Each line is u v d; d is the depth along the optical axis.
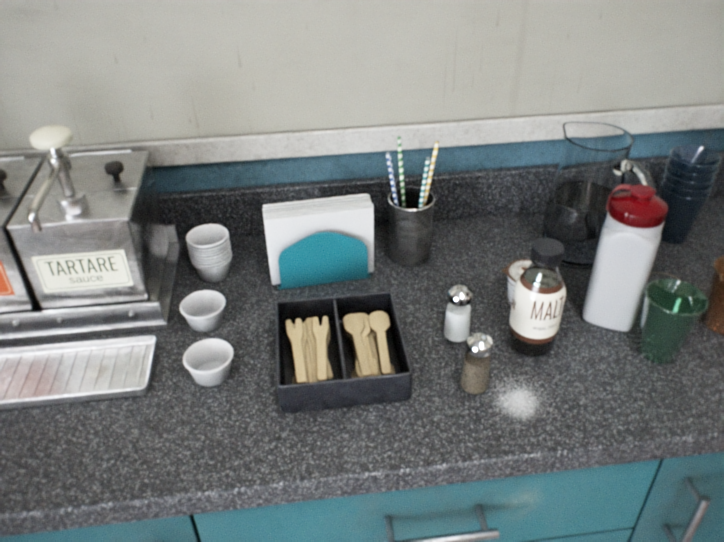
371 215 1.000
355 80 1.043
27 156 1.034
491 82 1.074
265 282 1.053
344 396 0.825
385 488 0.775
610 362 0.898
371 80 1.046
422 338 0.942
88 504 0.730
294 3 0.963
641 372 0.882
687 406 0.834
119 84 1.000
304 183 1.128
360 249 1.021
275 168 1.116
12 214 0.884
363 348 0.880
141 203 0.943
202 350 0.895
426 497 0.832
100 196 0.909
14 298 0.915
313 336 0.908
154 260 0.997
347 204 1.005
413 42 1.019
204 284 1.051
